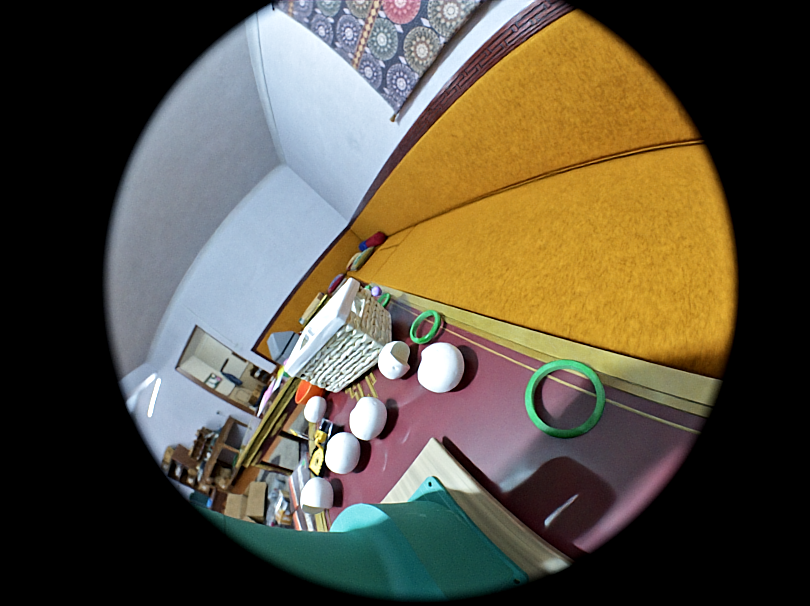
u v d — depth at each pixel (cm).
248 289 256.2
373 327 36.5
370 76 70.4
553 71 31.9
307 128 143.2
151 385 145.5
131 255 76.0
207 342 386.8
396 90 72.8
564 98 37.0
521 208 65.1
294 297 289.4
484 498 10.2
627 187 32.9
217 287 227.3
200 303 211.8
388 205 170.9
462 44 42.7
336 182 216.9
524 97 44.5
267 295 273.9
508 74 40.4
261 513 84.6
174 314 184.5
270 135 178.1
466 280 61.7
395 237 204.5
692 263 15.1
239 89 87.1
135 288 94.2
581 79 28.9
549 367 14.4
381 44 52.0
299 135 161.3
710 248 12.5
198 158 104.3
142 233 81.7
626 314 22.1
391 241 205.7
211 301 222.6
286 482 109.9
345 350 33.8
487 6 25.9
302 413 182.9
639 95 20.7
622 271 26.0
